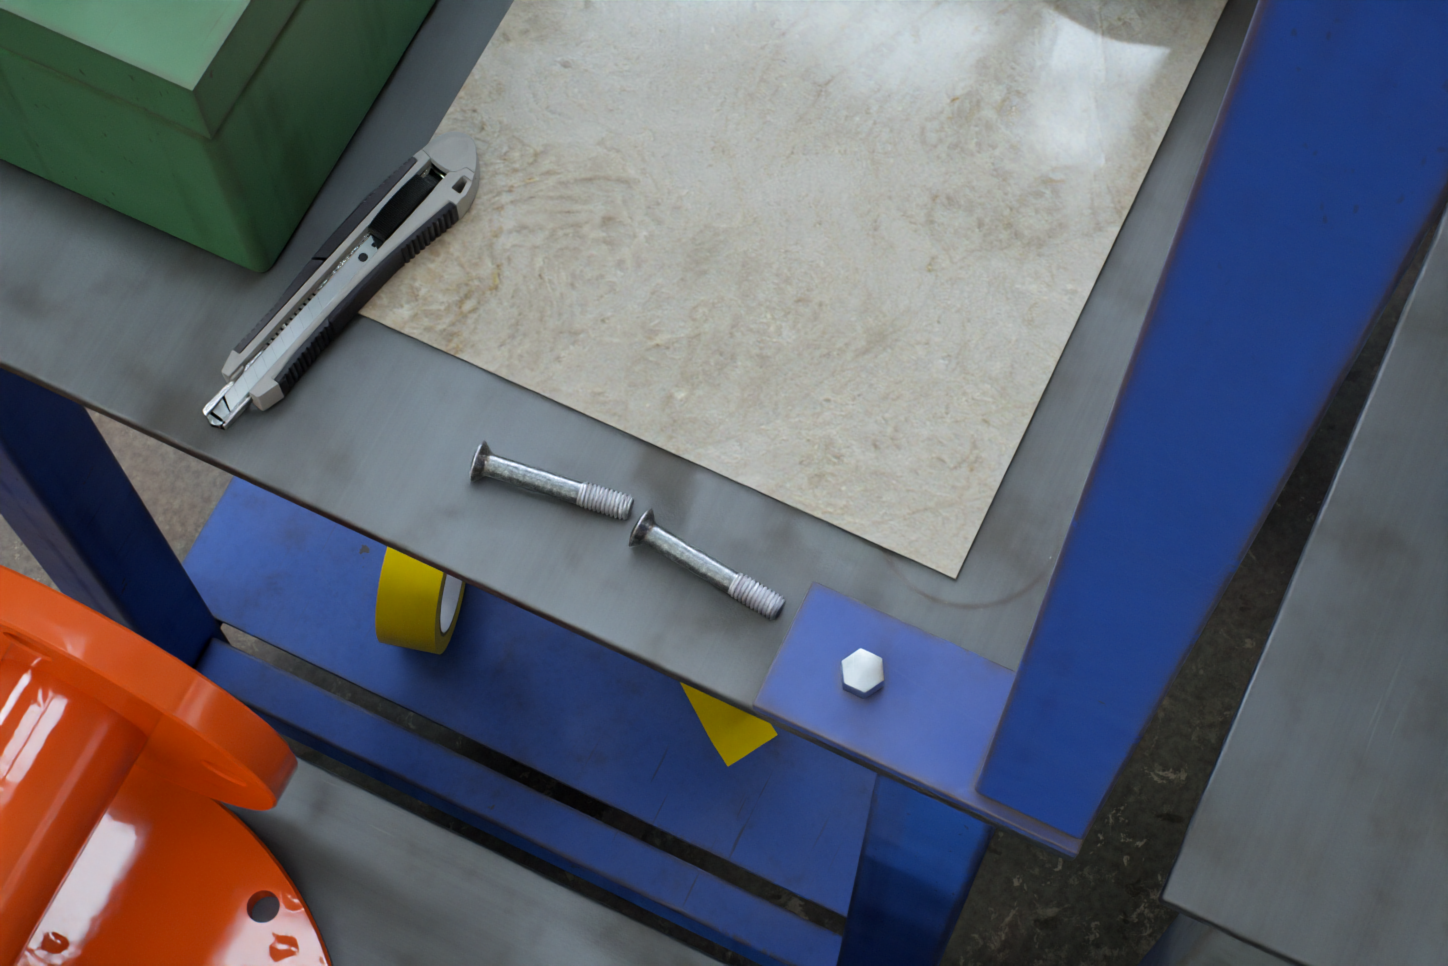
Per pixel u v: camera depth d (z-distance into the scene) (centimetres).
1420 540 84.0
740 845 143.2
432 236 88.0
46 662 82.7
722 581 82.6
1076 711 68.6
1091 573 59.3
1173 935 105.9
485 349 86.8
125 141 82.1
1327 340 44.5
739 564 83.8
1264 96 38.8
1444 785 80.7
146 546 133.1
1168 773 163.2
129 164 83.8
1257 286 44.0
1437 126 37.4
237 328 87.3
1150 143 89.8
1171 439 50.9
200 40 76.3
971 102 90.5
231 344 87.1
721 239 88.4
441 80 91.2
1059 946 158.8
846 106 90.5
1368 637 82.7
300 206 87.9
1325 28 36.6
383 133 90.4
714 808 144.0
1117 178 89.3
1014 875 160.6
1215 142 40.6
